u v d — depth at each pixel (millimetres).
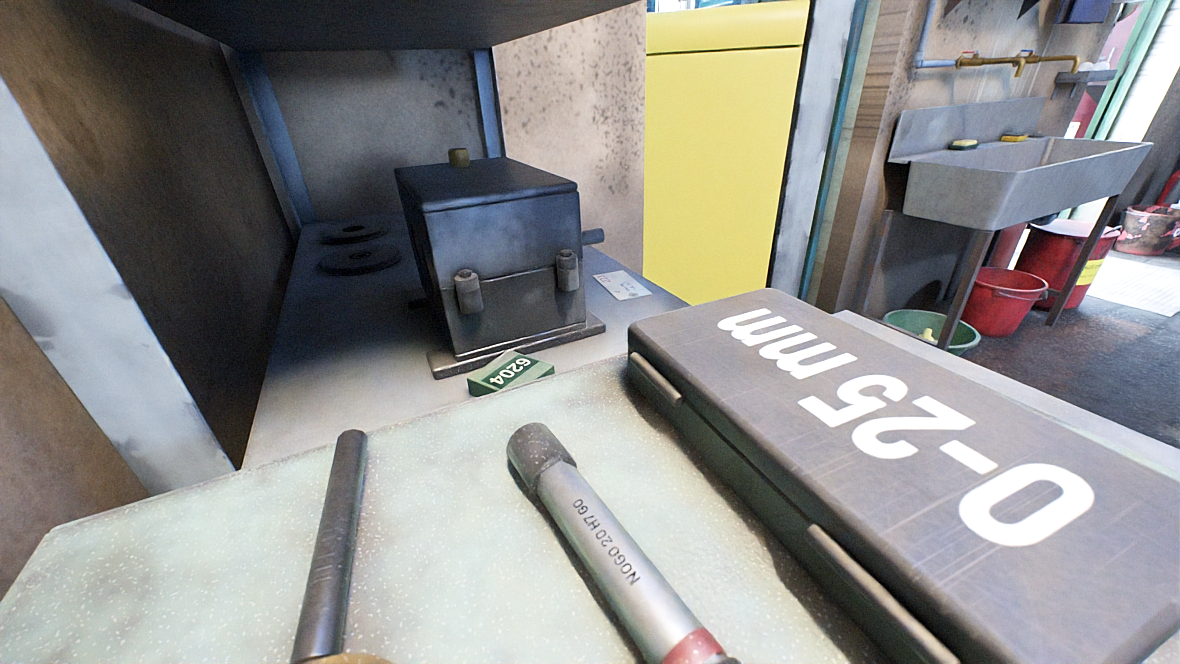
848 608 127
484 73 961
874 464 137
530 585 143
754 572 144
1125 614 97
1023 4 1660
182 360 350
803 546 139
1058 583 103
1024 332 2098
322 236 798
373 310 545
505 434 206
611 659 124
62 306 180
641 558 133
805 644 125
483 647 128
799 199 342
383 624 135
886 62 1556
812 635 127
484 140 1052
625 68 1129
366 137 946
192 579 150
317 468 192
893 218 1900
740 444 157
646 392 220
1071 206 1673
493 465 190
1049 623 96
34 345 215
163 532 167
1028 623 96
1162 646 121
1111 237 2037
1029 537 113
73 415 226
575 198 393
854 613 126
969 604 100
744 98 1667
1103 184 1707
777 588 139
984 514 119
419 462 193
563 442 200
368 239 806
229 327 464
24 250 169
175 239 397
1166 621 96
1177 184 2825
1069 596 101
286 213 939
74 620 139
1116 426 207
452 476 185
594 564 135
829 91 311
